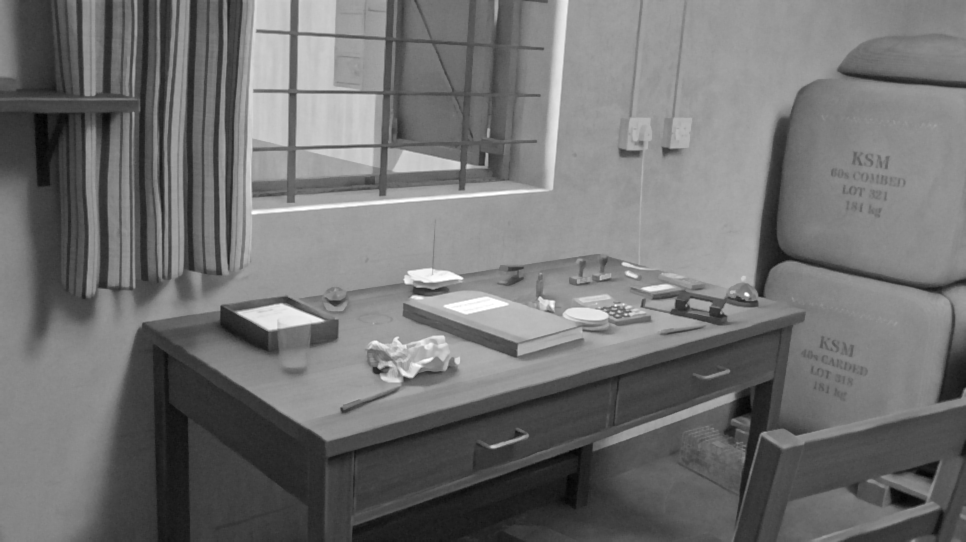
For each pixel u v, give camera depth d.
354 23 6.447
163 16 1.645
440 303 1.933
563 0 2.394
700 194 2.961
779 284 3.107
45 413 1.714
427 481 1.502
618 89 2.588
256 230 1.928
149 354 1.828
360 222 2.101
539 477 2.616
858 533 1.224
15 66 1.551
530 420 1.640
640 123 2.627
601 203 2.645
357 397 1.481
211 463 1.976
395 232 2.174
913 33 3.645
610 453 2.941
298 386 1.511
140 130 1.634
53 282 1.673
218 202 1.736
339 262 2.086
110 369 1.781
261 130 7.574
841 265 2.956
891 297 2.825
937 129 2.682
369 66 5.490
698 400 2.001
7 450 1.681
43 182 1.617
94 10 1.478
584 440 1.761
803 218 3.023
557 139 2.469
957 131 2.644
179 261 1.738
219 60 1.671
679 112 2.796
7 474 1.690
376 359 1.601
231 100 1.737
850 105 2.865
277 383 1.517
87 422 1.772
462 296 1.997
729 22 2.868
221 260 1.767
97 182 1.589
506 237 2.421
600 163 2.605
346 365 1.622
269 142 7.498
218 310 1.909
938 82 2.901
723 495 2.900
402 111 2.911
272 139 7.457
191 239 1.774
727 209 3.084
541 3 2.452
